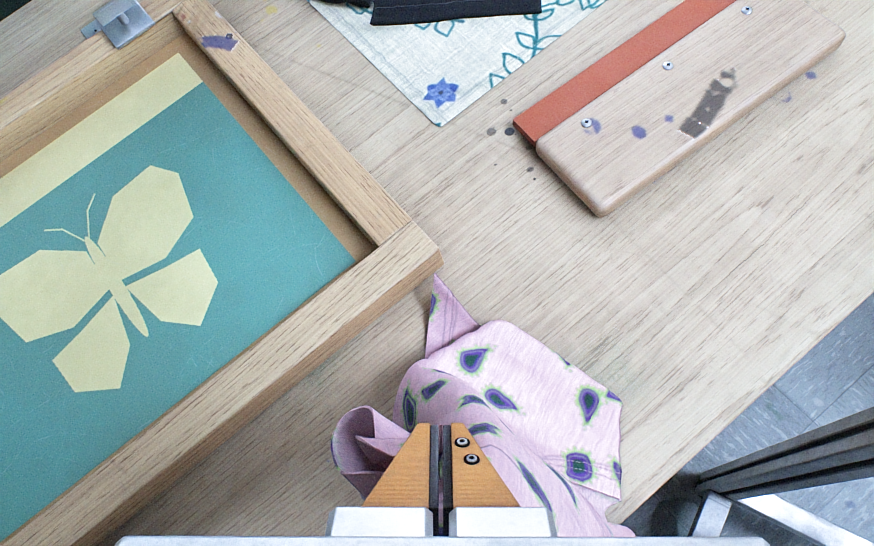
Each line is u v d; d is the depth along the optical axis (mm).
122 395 492
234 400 446
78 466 476
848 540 983
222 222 537
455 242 502
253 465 461
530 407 435
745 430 1192
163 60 617
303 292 501
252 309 502
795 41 499
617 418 429
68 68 592
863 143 480
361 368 476
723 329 445
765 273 455
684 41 515
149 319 513
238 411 444
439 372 394
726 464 996
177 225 543
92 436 483
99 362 506
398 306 489
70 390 500
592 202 479
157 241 540
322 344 454
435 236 507
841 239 456
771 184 479
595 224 489
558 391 437
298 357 451
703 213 479
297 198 534
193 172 561
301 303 498
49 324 526
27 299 538
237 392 448
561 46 556
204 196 550
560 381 437
